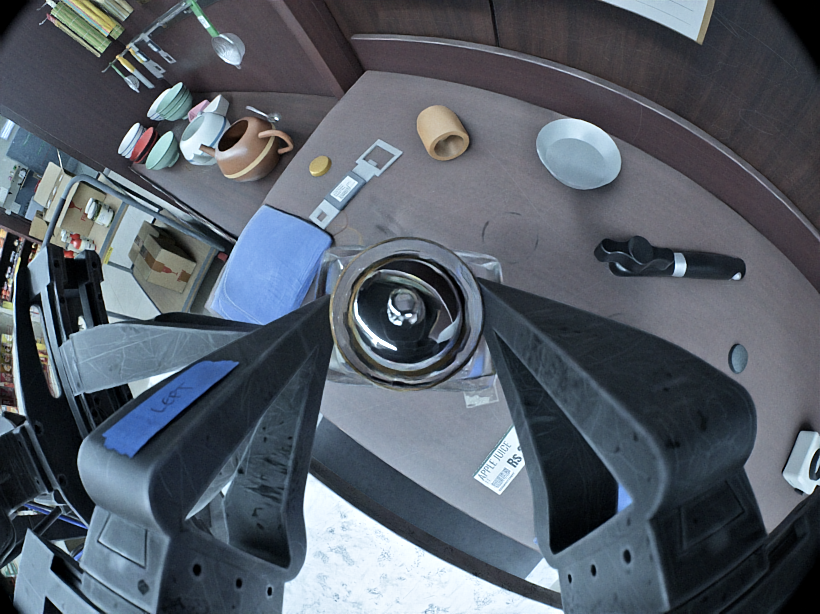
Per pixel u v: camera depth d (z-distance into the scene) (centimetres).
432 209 33.5
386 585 33.9
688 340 23.0
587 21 18.2
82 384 7.3
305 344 7.7
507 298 7.2
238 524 5.8
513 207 31.0
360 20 32.8
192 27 40.1
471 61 31.1
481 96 35.0
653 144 25.4
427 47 31.9
